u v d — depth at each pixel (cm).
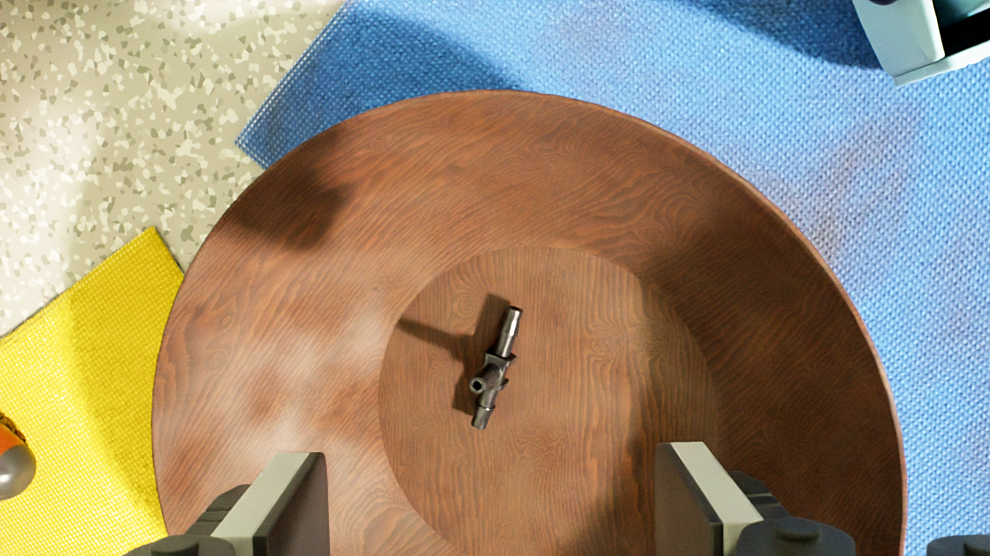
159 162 27.7
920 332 23.3
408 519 27.0
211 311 23.1
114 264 28.4
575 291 24.8
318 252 23.9
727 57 23.5
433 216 24.1
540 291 25.0
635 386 24.8
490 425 26.0
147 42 27.2
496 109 20.0
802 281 19.5
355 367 26.3
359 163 21.9
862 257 23.4
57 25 27.8
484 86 25.0
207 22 26.7
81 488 29.9
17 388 29.8
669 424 24.7
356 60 25.7
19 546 30.8
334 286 24.8
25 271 29.3
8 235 29.3
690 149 18.6
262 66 26.5
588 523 25.7
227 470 24.6
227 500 13.0
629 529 25.4
